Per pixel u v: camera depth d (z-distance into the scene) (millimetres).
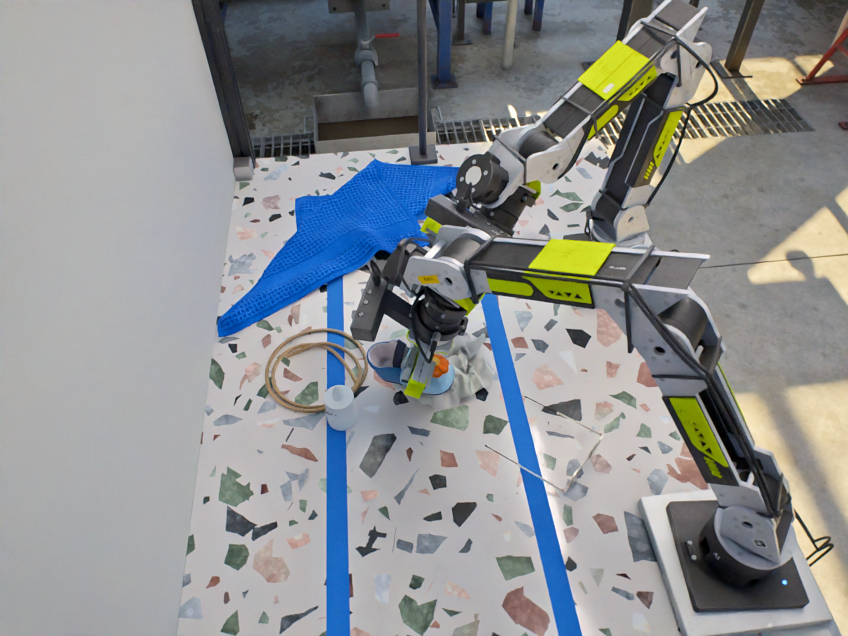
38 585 510
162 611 767
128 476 706
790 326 2160
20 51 552
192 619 817
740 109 3044
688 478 933
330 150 2658
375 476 943
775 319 2181
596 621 808
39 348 545
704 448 686
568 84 3187
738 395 1984
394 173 1407
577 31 3552
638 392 1031
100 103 715
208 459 965
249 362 1082
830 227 2479
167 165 938
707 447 682
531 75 3248
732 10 3708
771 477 735
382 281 873
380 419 1006
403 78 3247
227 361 1085
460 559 862
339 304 1164
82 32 681
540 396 1029
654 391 1032
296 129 2965
